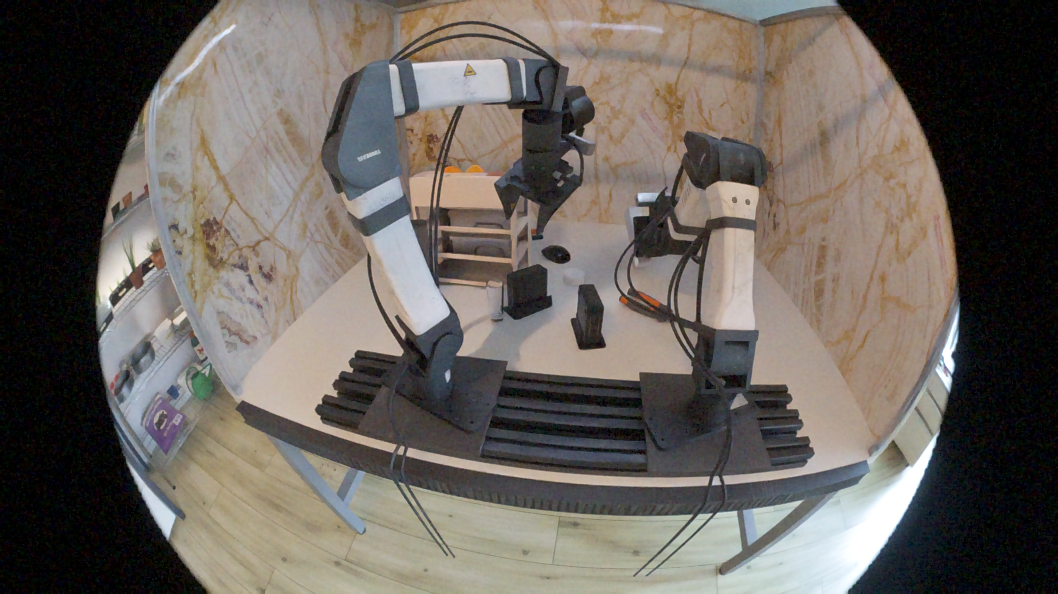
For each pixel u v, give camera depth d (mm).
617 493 430
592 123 1104
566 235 1197
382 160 295
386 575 849
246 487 1019
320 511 1019
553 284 912
